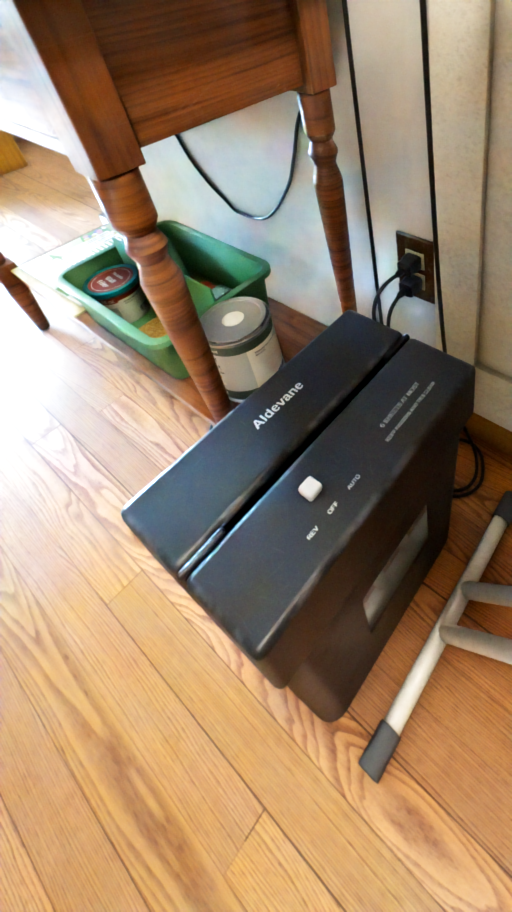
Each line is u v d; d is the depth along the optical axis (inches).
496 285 25.19
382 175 26.88
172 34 16.66
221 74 18.64
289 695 23.76
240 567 14.79
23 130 18.20
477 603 26.37
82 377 41.70
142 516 16.28
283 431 18.62
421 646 25.00
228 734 22.77
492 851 19.48
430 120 18.25
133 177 16.68
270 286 41.92
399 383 20.14
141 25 15.76
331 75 22.70
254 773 21.68
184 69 17.39
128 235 17.63
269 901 18.84
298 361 21.51
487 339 27.84
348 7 22.41
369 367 21.07
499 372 28.77
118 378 41.33
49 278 40.62
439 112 21.11
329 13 23.22
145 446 35.71
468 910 18.39
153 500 16.71
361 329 22.90
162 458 34.81
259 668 13.71
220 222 41.11
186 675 24.65
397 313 32.97
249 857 19.75
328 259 34.44
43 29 13.30
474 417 33.37
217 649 25.45
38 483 33.85
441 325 24.92
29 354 44.45
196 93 18.05
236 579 14.53
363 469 17.13
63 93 14.15
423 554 24.96
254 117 30.84
